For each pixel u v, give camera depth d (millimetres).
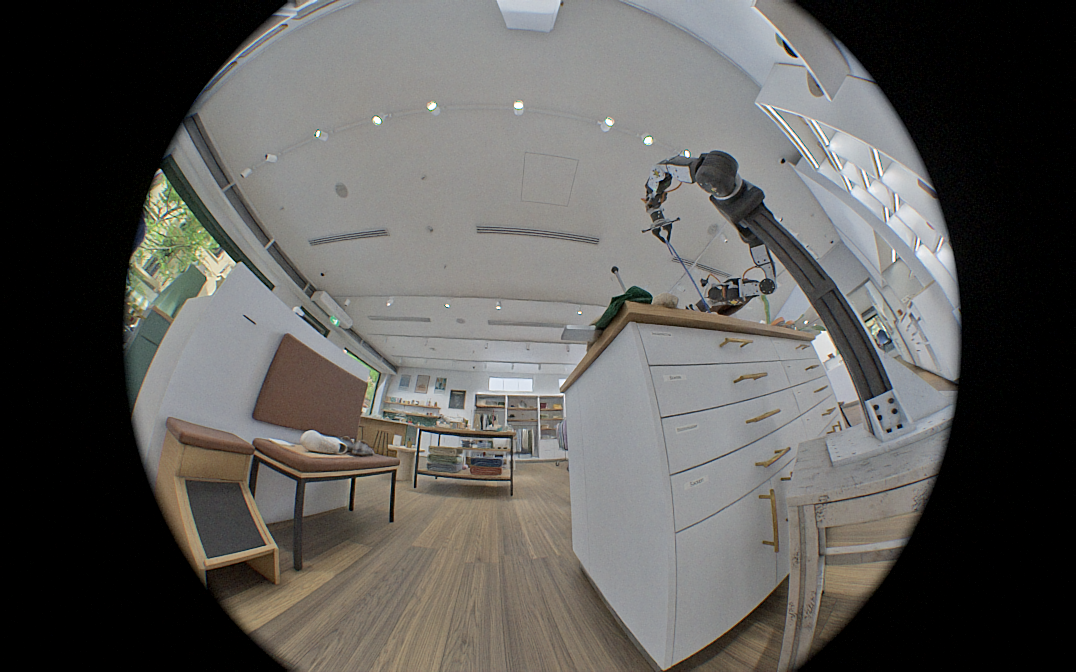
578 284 3547
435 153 1564
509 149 1642
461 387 6919
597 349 613
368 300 3531
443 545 717
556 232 2603
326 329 3530
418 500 1366
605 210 2304
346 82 642
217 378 235
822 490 89
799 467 179
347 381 1045
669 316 457
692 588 172
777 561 164
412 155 1522
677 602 160
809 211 1533
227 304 280
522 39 717
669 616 144
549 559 668
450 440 5444
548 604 368
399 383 6529
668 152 1554
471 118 1316
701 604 148
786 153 1045
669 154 1572
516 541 858
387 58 614
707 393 398
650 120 1293
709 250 2701
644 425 378
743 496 274
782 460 315
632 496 368
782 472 296
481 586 447
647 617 178
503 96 1166
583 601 371
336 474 528
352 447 878
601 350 614
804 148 645
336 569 286
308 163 1134
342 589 217
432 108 1040
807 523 85
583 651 175
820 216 1500
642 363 415
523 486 2382
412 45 589
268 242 1593
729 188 331
